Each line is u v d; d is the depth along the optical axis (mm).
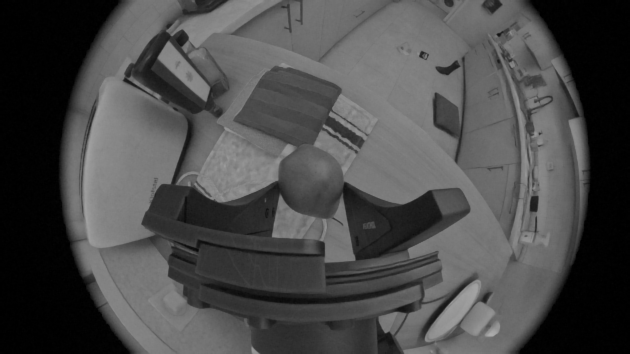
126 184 79
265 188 111
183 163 198
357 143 226
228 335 129
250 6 260
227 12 251
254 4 262
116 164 58
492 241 260
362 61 1269
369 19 1369
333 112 226
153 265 132
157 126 118
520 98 530
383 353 79
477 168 899
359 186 226
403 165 236
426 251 230
